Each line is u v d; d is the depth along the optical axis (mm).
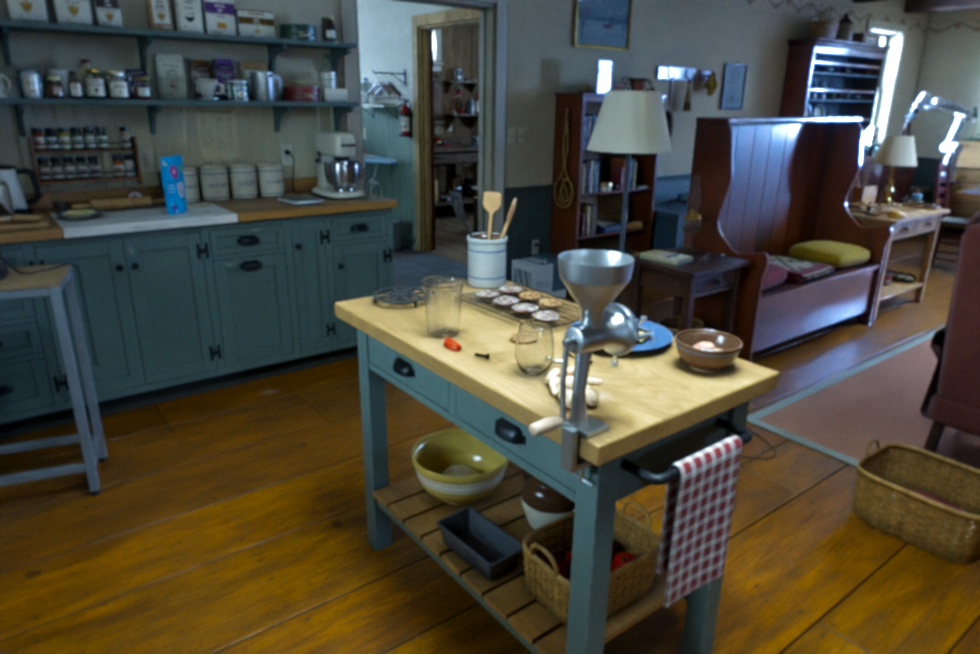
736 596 2087
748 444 3019
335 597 2058
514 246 5179
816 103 7242
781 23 6511
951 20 8190
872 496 2417
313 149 4013
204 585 2097
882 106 8342
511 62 4716
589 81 5204
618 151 3048
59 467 2489
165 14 3239
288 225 3425
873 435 3107
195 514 2452
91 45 3219
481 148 4867
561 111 5019
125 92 3159
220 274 3281
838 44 6697
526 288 2216
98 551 2245
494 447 1584
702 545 1454
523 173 5045
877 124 8425
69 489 2593
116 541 2297
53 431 3033
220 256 3259
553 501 1920
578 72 5113
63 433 3017
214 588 2085
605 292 1139
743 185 4190
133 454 2850
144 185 3513
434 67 8442
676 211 5652
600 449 1218
